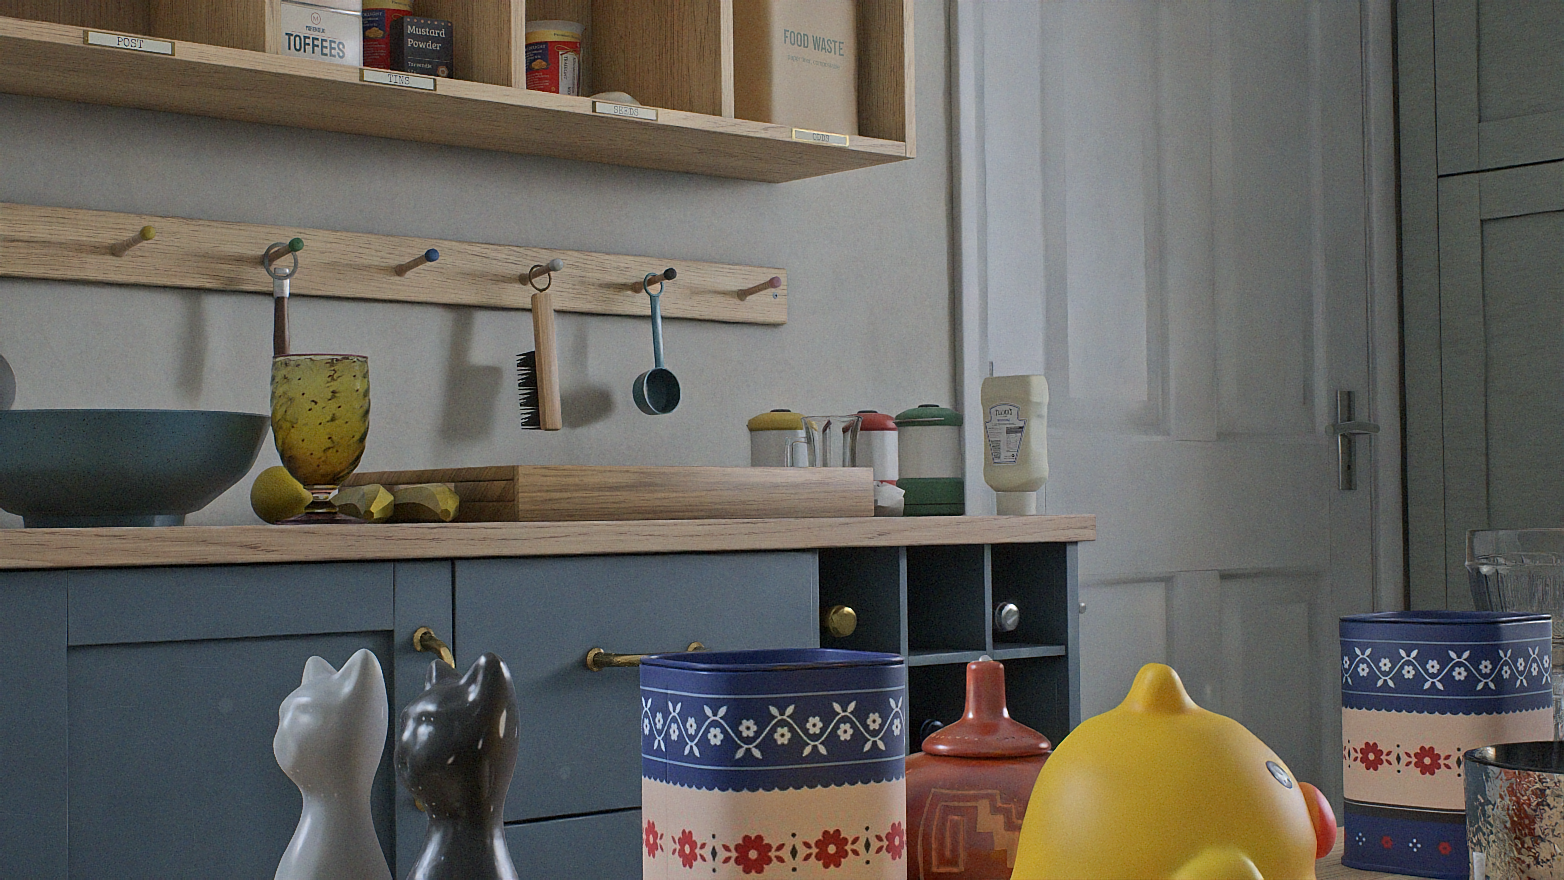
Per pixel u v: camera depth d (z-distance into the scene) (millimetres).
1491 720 907
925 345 2777
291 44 2029
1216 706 3137
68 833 1623
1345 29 3392
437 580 1826
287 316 2140
